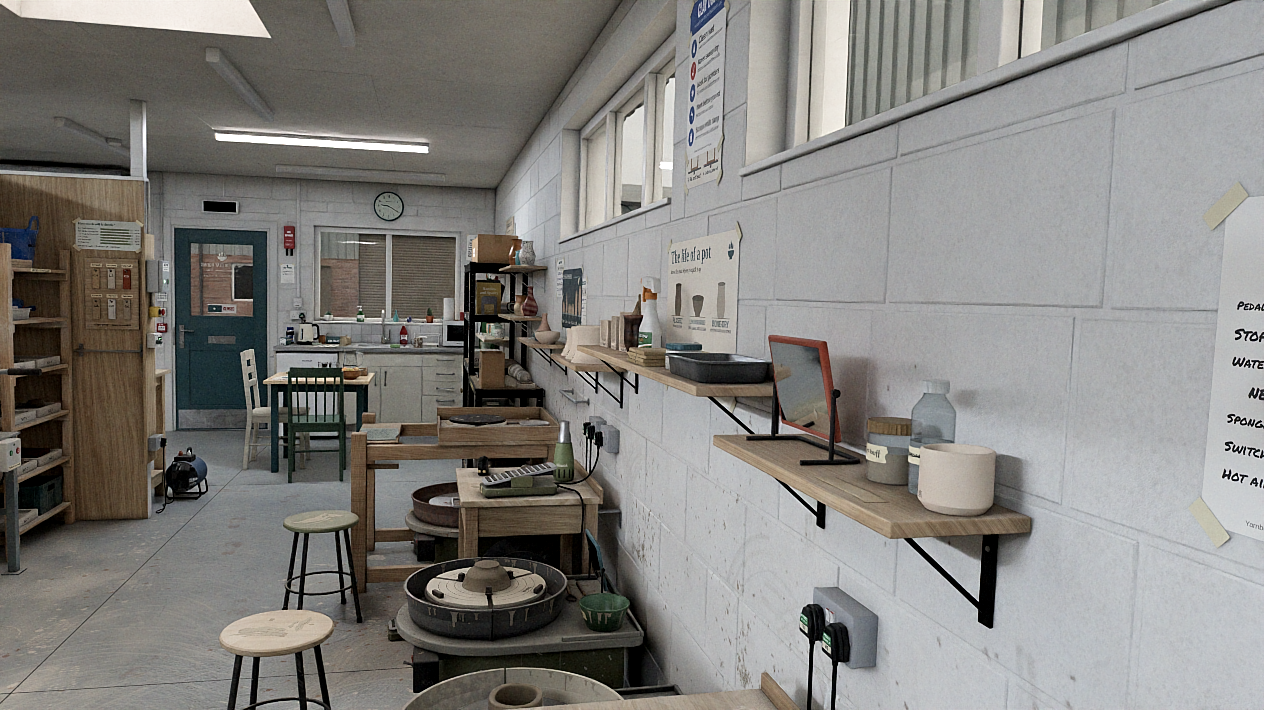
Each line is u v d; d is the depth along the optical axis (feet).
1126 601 2.878
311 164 25.228
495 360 16.856
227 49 13.199
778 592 5.725
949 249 3.888
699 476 7.400
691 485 7.619
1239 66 2.501
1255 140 2.440
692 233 7.669
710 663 7.065
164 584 13.730
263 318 28.613
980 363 3.664
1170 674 2.702
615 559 10.612
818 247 5.195
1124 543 2.890
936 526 3.228
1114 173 2.963
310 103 16.923
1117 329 2.932
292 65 14.076
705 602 7.220
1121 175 2.919
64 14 11.906
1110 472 2.956
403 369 27.882
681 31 8.066
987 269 3.623
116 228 17.007
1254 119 2.443
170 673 10.577
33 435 16.945
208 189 27.899
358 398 22.676
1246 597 2.453
